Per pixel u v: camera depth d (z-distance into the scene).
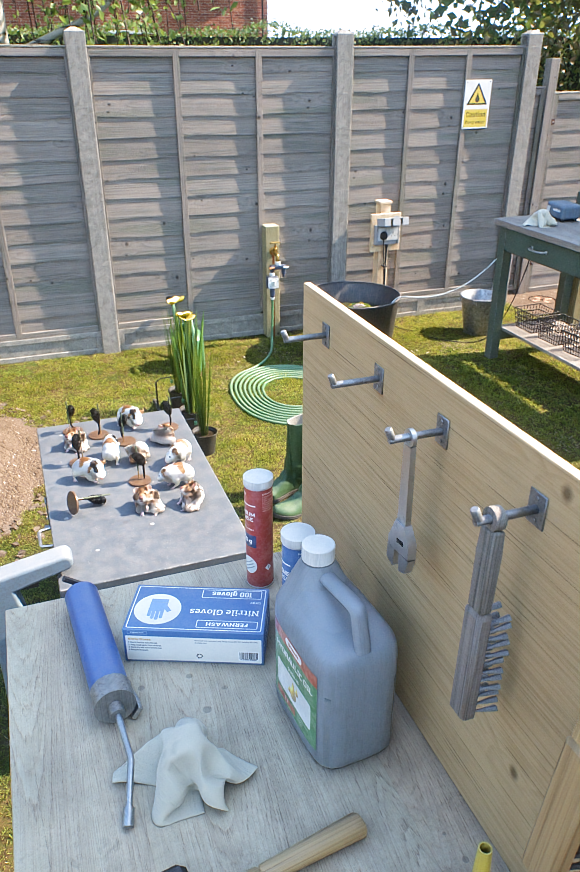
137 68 4.374
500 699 0.907
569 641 0.761
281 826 1.007
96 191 4.543
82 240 4.677
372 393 1.116
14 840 0.992
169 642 1.255
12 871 1.849
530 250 4.280
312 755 1.091
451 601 0.985
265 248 5.010
